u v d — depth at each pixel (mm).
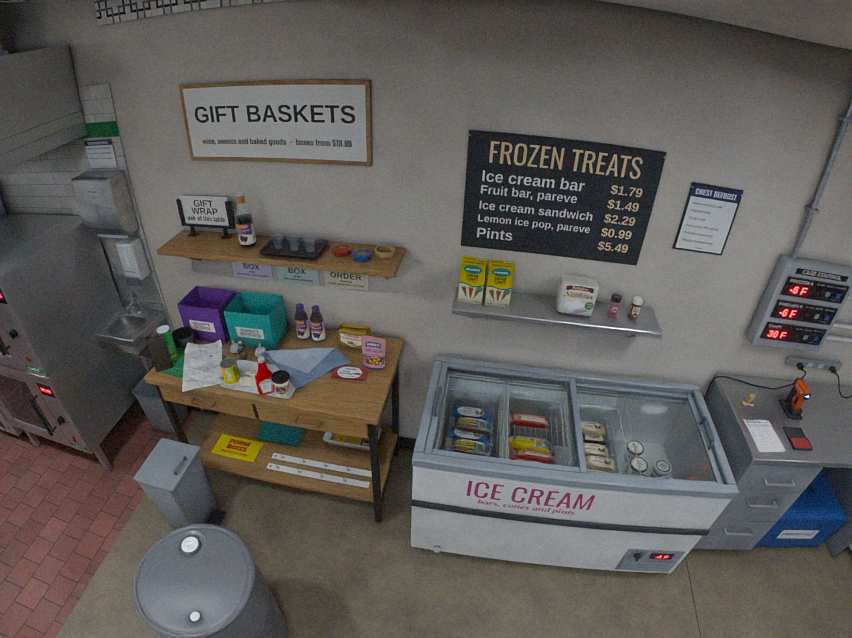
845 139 1488
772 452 1777
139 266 2399
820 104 1446
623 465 2311
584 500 1854
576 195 1870
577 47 1559
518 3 1511
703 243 1869
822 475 2285
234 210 2204
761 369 2169
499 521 2036
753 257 1859
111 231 2255
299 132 1919
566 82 1638
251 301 2416
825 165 1565
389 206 2058
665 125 1647
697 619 1964
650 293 2061
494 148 1826
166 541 1606
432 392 2198
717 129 1607
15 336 1945
